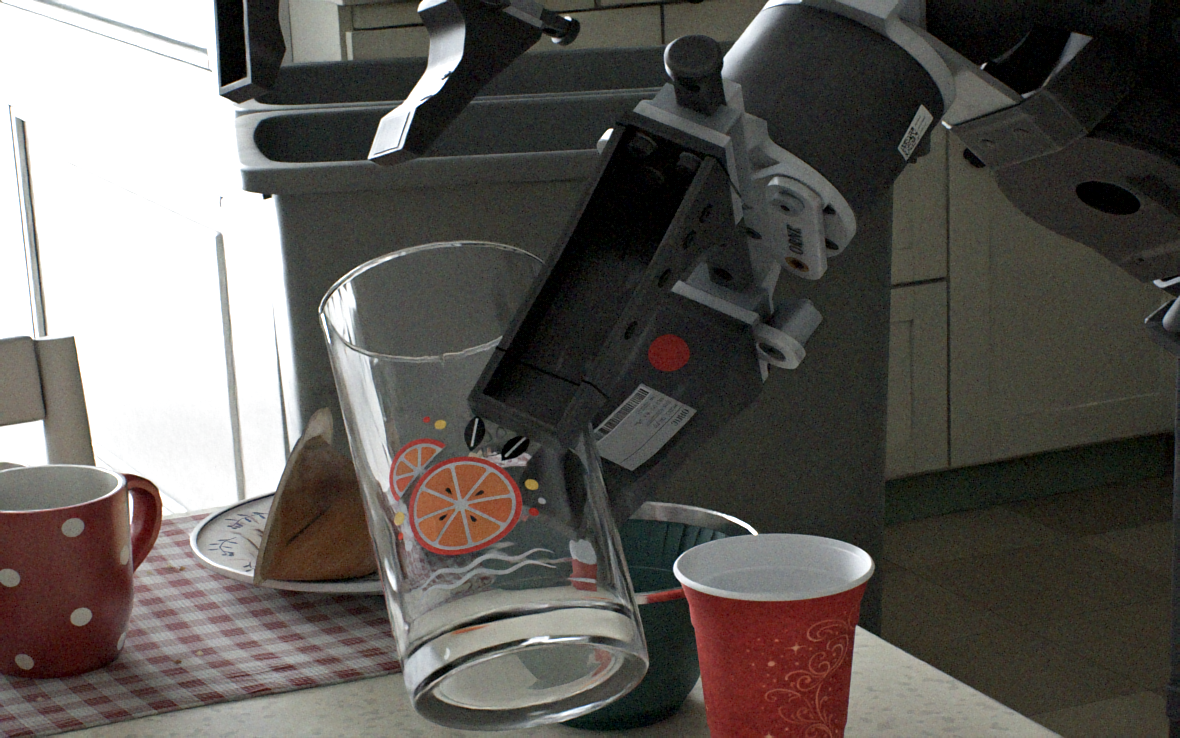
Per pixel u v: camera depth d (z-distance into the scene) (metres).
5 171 3.517
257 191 2.065
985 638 3.337
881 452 2.221
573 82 2.612
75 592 1.317
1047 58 0.809
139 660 1.356
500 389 0.671
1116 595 3.470
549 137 2.338
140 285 3.123
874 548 2.242
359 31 3.229
